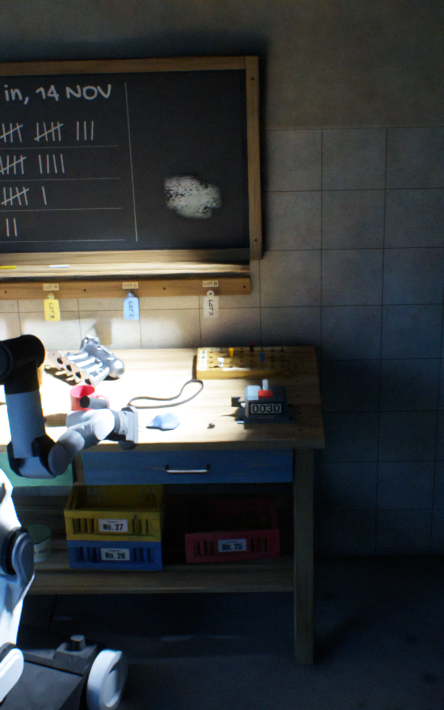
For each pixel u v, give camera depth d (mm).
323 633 4216
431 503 4495
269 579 3981
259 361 4061
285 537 4185
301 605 3972
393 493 4480
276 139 3926
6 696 3736
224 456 3724
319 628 4240
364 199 4005
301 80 3844
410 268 4104
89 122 3890
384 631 4214
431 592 4395
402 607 4326
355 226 4045
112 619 4318
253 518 4189
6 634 3687
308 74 3836
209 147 3917
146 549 4005
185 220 4023
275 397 3746
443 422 4350
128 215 4020
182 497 4424
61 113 3879
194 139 3906
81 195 3994
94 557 4037
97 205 4007
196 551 4049
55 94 3854
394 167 3957
